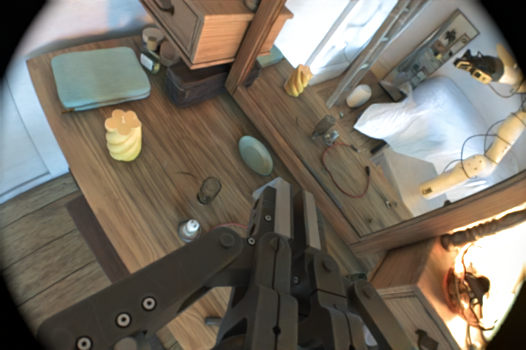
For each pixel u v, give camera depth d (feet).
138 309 0.169
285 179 2.322
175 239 1.652
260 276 0.240
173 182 1.825
